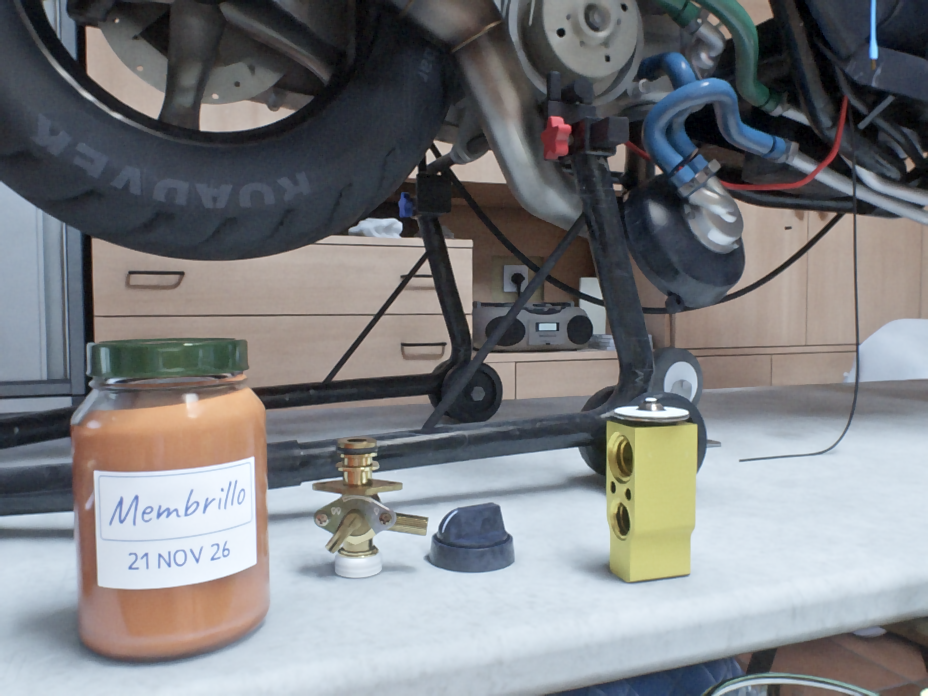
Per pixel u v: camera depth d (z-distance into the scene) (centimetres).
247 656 31.7
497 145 63.9
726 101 69.3
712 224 69.8
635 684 66.9
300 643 32.9
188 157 62.3
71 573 41.8
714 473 66.5
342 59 70.3
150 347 30.7
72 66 61.0
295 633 33.9
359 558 40.9
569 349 206.7
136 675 30.1
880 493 59.1
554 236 239.4
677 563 40.5
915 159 85.9
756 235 218.4
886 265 237.0
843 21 71.3
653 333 216.1
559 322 200.8
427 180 92.3
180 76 64.9
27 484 47.2
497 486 62.0
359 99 67.2
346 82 68.0
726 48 85.8
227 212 62.5
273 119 169.2
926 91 72.6
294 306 172.6
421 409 110.1
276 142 65.4
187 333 164.7
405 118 67.4
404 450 53.3
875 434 86.7
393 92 67.3
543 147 63.9
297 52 68.4
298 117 67.3
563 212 67.8
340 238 175.6
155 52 68.9
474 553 41.7
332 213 67.3
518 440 56.4
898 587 41.9
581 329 204.8
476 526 43.4
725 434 87.1
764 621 38.5
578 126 57.3
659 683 67.4
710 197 69.5
